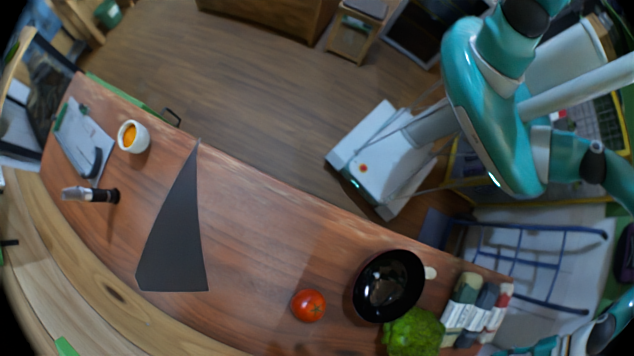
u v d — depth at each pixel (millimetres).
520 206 937
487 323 412
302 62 1277
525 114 323
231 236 351
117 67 998
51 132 226
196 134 1100
